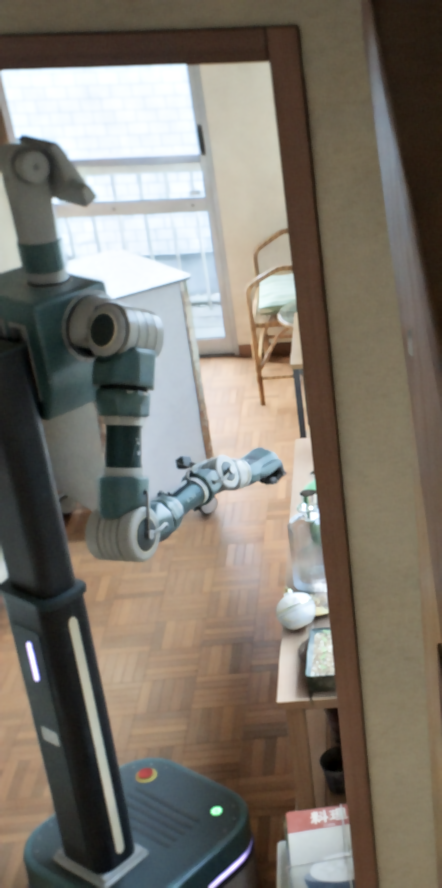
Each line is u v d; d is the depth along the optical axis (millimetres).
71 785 2497
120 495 2106
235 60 860
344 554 1053
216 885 2694
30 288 2157
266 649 3722
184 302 4112
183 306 4116
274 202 5485
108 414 2104
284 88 871
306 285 938
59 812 2577
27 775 3280
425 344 183
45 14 843
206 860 2647
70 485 4399
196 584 4063
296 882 2260
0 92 4336
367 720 1144
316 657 2617
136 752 3336
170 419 4230
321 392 981
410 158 259
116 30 850
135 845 2665
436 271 194
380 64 367
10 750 3372
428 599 688
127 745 3364
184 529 4388
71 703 2392
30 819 3135
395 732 1153
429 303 184
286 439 5004
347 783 1172
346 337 964
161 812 2774
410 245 216
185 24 851
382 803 1192
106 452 2128
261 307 5159
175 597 3999
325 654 2598
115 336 2084
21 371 2116
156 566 4174
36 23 845
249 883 2795
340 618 1084
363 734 1147
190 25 852
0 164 2078
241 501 4554
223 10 849
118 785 2550
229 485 2413
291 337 5689
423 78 337
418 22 426
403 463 1020
